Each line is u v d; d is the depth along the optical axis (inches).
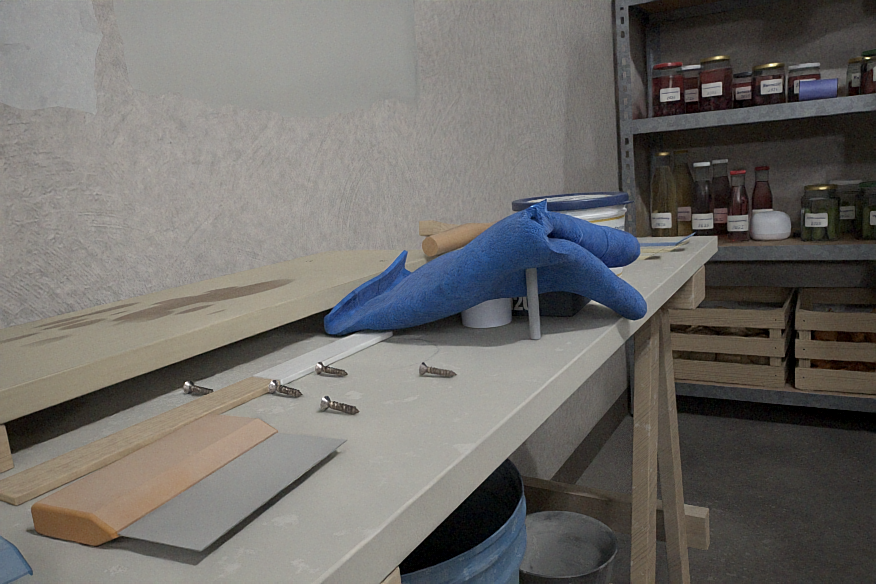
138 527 10.47
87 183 24.55
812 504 62.68
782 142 86.79
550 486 45.87
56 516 10.76
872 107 67.51
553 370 17.10
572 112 68.22
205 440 13.05
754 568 54.21
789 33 84.05
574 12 68.26
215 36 29.16
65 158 23.84
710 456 73.95
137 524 10.57
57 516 10.75
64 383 14.92
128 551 10.35
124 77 25.74
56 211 23.60
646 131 78.74
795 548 56.32
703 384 81.27
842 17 81.04
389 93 40.64
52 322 20.57
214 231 29.55
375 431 14.19
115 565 9.99
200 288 24.78
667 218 81.49
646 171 94.23
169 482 11.59
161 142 27.19
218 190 29.70
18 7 22.20
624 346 86.02
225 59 29.65
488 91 52.06
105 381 15.74
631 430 82.55
